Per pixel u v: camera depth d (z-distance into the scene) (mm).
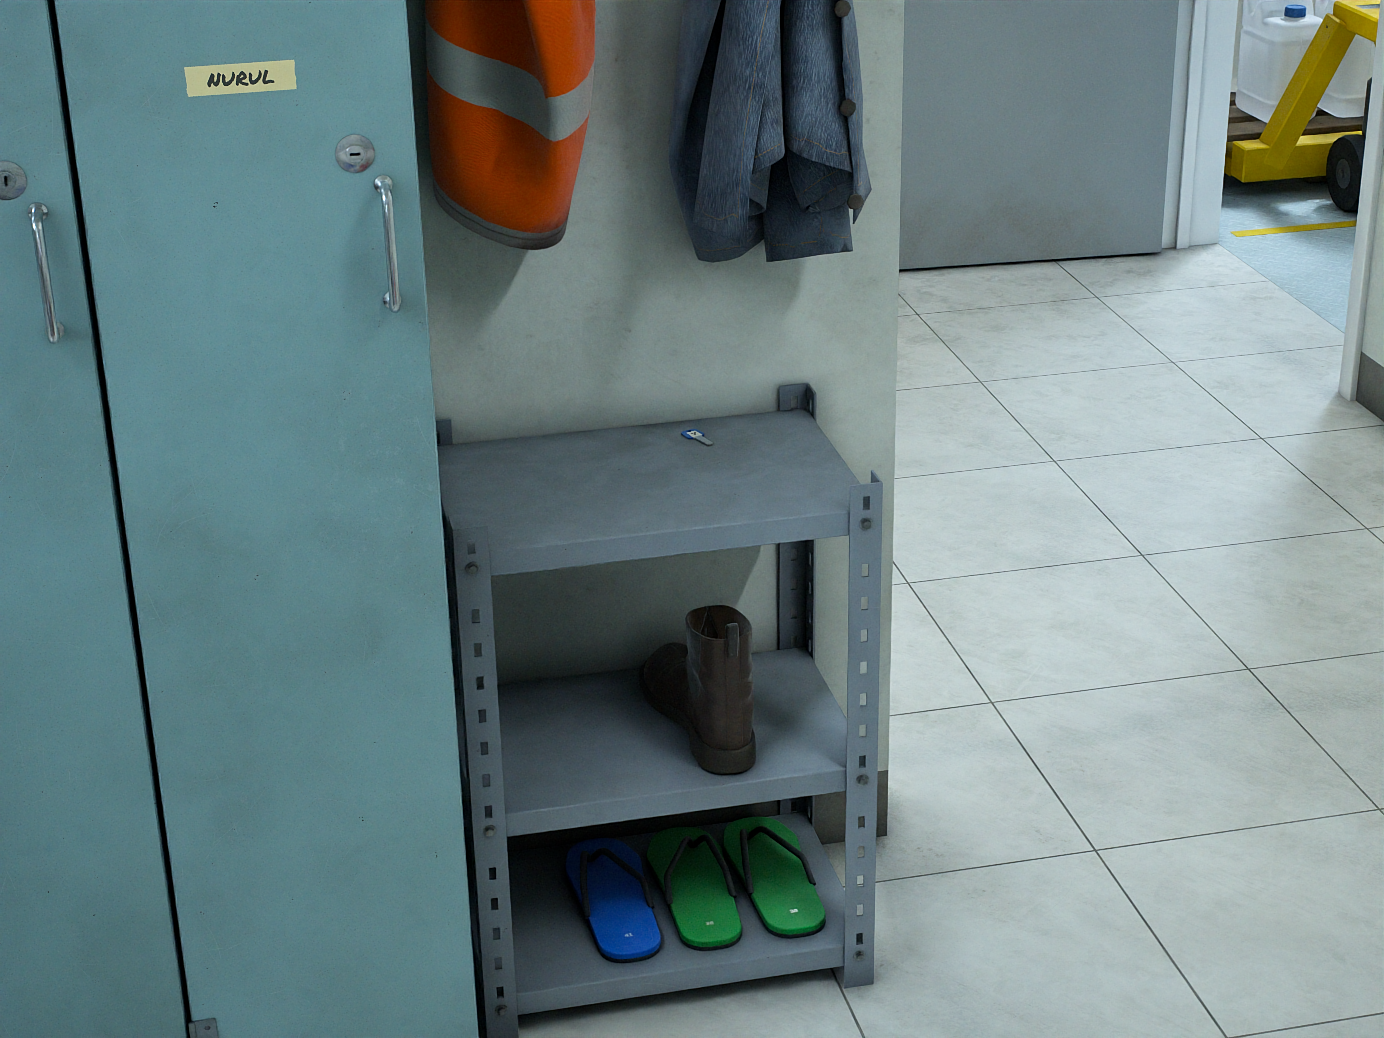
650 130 2547
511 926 2571
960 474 4064
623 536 2407
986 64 4897
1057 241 5090
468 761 2472
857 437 2760
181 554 2172
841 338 2702
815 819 2973
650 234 2596
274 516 2177
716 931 2694
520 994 2615
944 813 3055
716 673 2528
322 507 2184
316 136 2039
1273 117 5476
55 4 1945
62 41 1957
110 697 2216
